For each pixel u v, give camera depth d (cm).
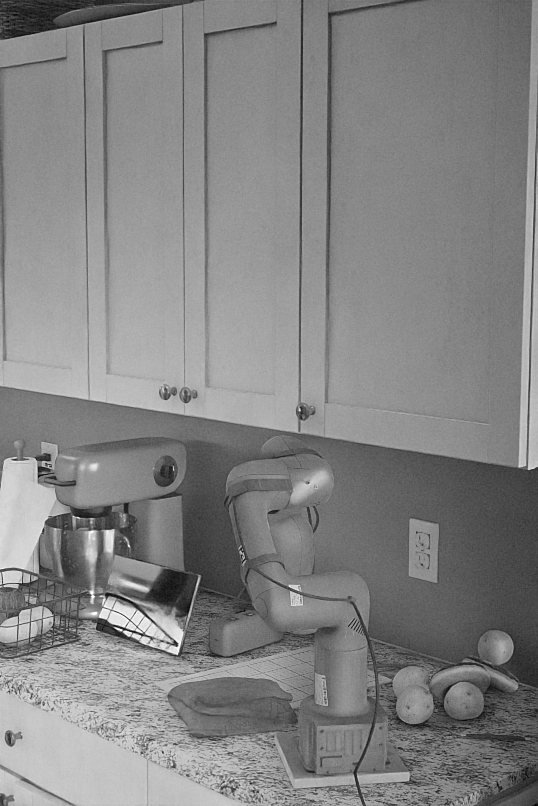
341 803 182.6
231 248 230.3
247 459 279.4
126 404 255.3
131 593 255.7
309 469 199.6
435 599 244.4
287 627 187.4
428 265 198.2
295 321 219.0
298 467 199.2
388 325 205.1
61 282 269.2
